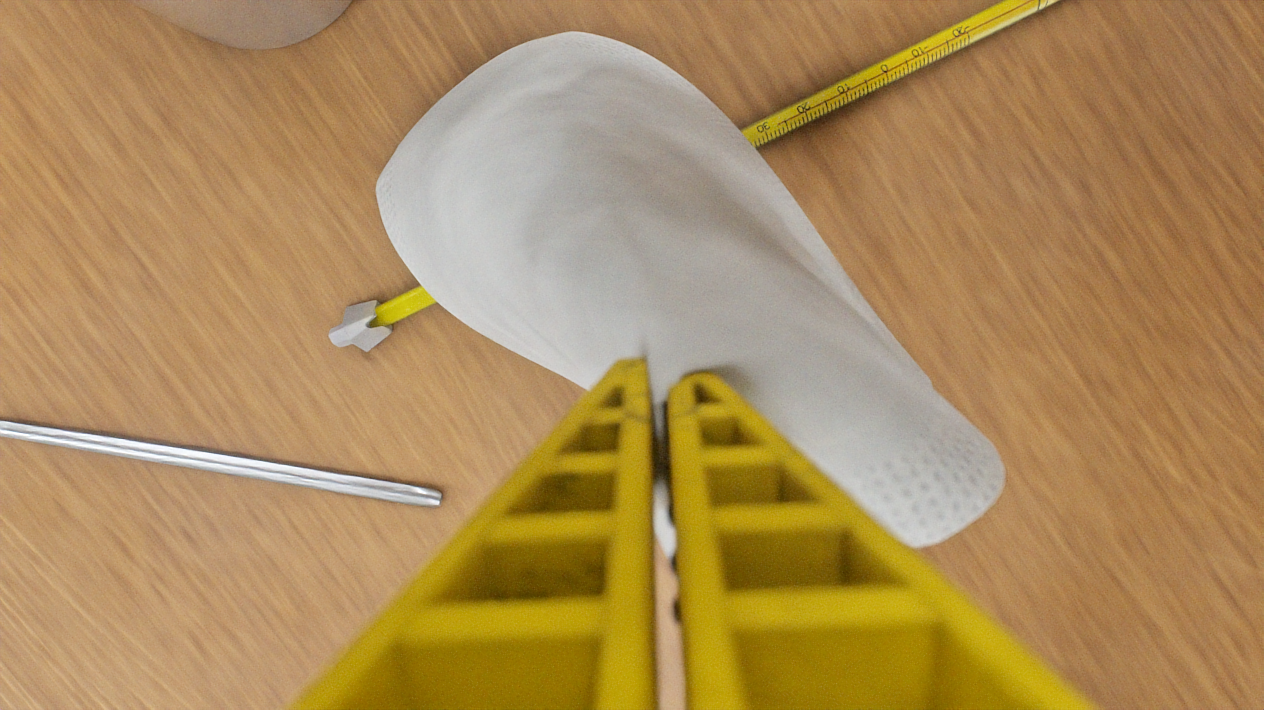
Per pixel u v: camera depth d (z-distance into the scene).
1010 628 0.257
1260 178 0.238
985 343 0.246
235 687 0.265
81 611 0.263
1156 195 0.239
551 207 0.135
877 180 0.241
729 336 0.093
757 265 0.122
